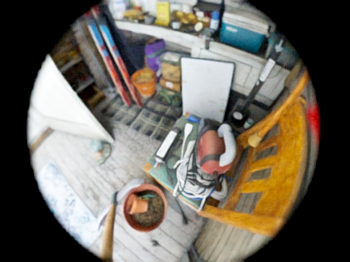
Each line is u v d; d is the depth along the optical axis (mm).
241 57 784
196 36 827
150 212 797
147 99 1496
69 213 882
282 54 616
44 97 776
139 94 1564
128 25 1064
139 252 775
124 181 1039
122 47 1315
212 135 543
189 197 565
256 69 780
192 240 816
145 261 743
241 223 285
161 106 1455
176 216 902
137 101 1398
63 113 921
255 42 668
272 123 377
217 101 1021
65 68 1001
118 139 1248
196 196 546
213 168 498
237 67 849
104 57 1074
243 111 729
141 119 1363
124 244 800
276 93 802
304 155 271
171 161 654
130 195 785
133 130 1299
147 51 1302
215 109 1077
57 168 1080
